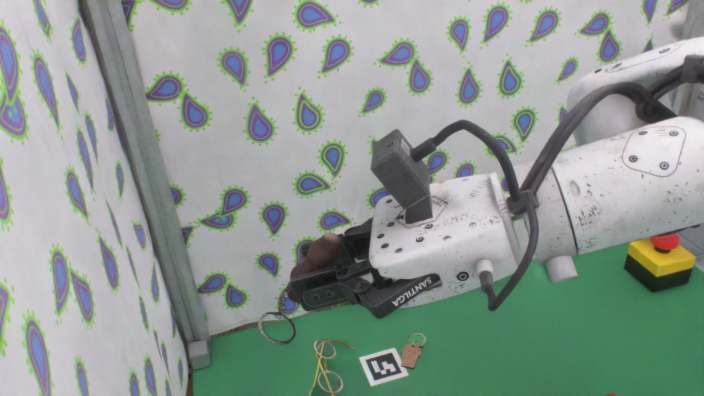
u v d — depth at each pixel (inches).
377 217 17.44
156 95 26.21
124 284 20.03
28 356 10.53
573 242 15.05
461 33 29.16
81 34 21.35
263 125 28.26
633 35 32.03
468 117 31.84
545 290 35.53
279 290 33.56
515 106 32.44
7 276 10.50
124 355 18.67
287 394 29.71
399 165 15.07
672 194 14.12
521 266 13.40
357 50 28.08
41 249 13.14
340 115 29.62
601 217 14.60
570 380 29.38
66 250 14.91
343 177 31.52
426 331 33.07
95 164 19.72
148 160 26.45
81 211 16.73
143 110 25.01
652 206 14.31
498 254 15.01
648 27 32.32
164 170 27.44
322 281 17.04
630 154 14.55
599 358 30.53
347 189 31.97
